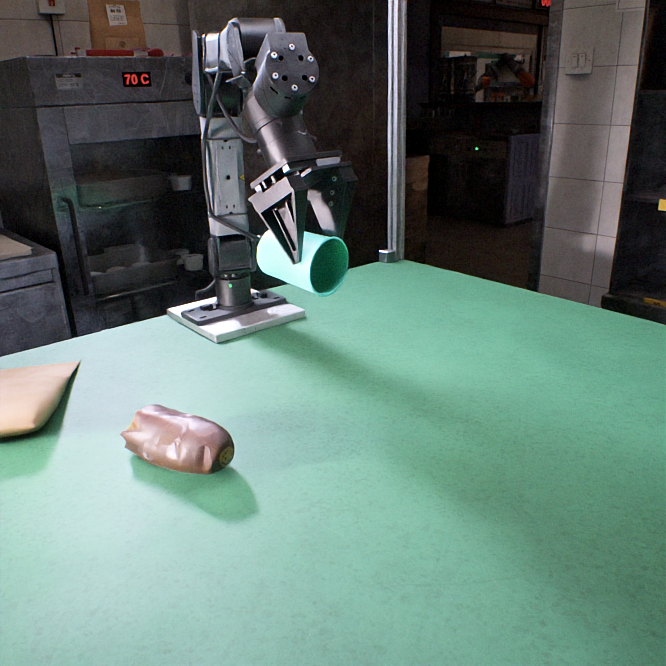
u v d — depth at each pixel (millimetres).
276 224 732
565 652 438
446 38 7426
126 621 477
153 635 463
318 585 509
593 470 650
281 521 588
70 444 731
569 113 2253
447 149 6021
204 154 973
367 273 1394
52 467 685
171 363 950
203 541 564
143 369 931
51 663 440
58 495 635
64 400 841
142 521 593
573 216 2354
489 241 5283
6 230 1886
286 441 725
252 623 473
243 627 469
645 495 606
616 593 488
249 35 709
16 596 503
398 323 1086
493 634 456
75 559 544
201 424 648
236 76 730
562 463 665
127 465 686
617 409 772
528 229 5703
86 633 466
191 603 493
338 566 529
